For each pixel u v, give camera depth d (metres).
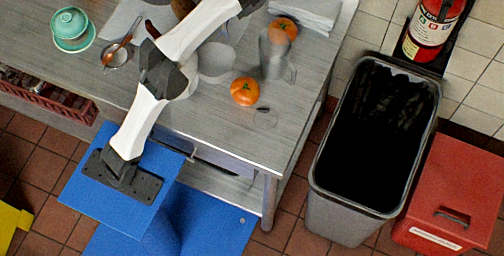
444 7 1.474
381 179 2.506
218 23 1.318
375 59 2.035
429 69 1.798
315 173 1.937
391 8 1.852
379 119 2.343
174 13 1.800
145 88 1.370
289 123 1.672
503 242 2.433
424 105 2.090
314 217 2.218
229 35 1.772
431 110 1.996
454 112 2.224
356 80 2.099
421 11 1.603
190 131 1.664
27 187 2.522
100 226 2.447
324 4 1.735
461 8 1.551
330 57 1.746
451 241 2.119
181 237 2.430
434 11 1.558
